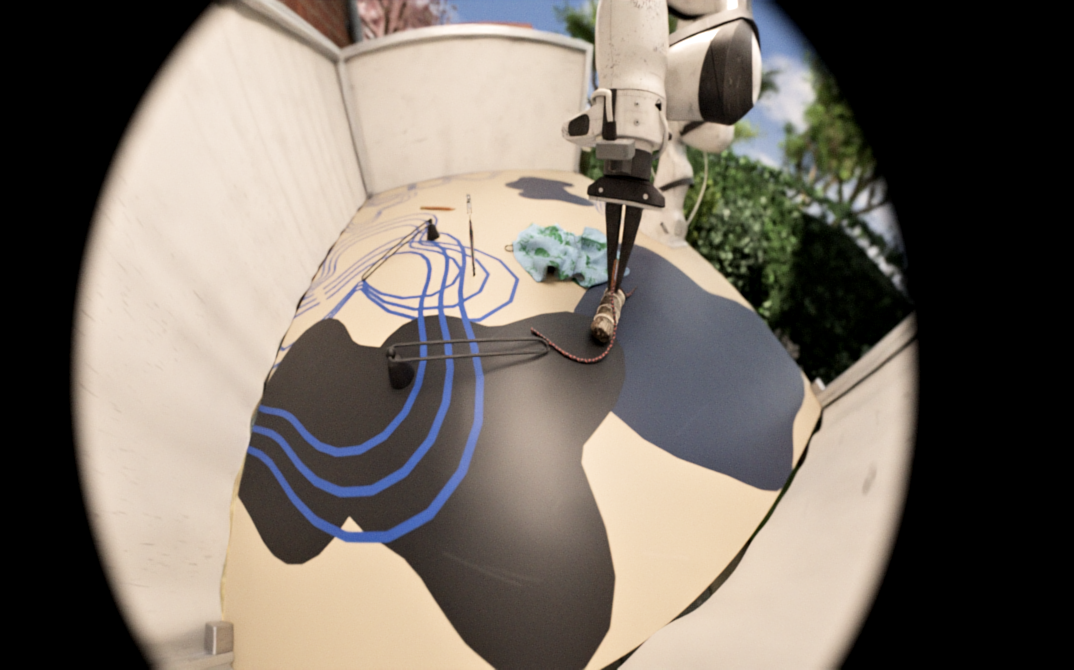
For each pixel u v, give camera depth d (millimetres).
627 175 183
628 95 126
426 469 221
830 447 119
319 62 330
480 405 259
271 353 309
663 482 197
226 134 138
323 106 414
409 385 277
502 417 251
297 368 302
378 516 192
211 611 85
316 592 142
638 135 146
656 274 425
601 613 139
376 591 153
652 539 168
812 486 107
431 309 355
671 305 363
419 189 860
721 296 401
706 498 178
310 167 412
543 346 305
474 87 687
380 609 144
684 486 190
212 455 159
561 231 459
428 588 159
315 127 406
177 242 104
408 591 156
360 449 231
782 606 52
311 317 375
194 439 134
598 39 110
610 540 174
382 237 554
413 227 570
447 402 263
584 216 600
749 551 129
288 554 157
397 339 322
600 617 137
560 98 765
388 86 588
